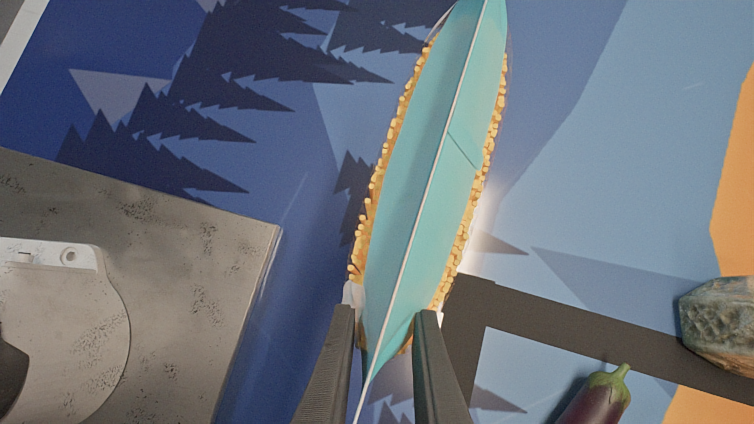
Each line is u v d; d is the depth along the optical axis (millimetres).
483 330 354
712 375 343
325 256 371
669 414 337
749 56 404
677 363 345
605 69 404
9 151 387
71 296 313
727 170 380
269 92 407
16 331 261
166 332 349
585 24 415
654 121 392
